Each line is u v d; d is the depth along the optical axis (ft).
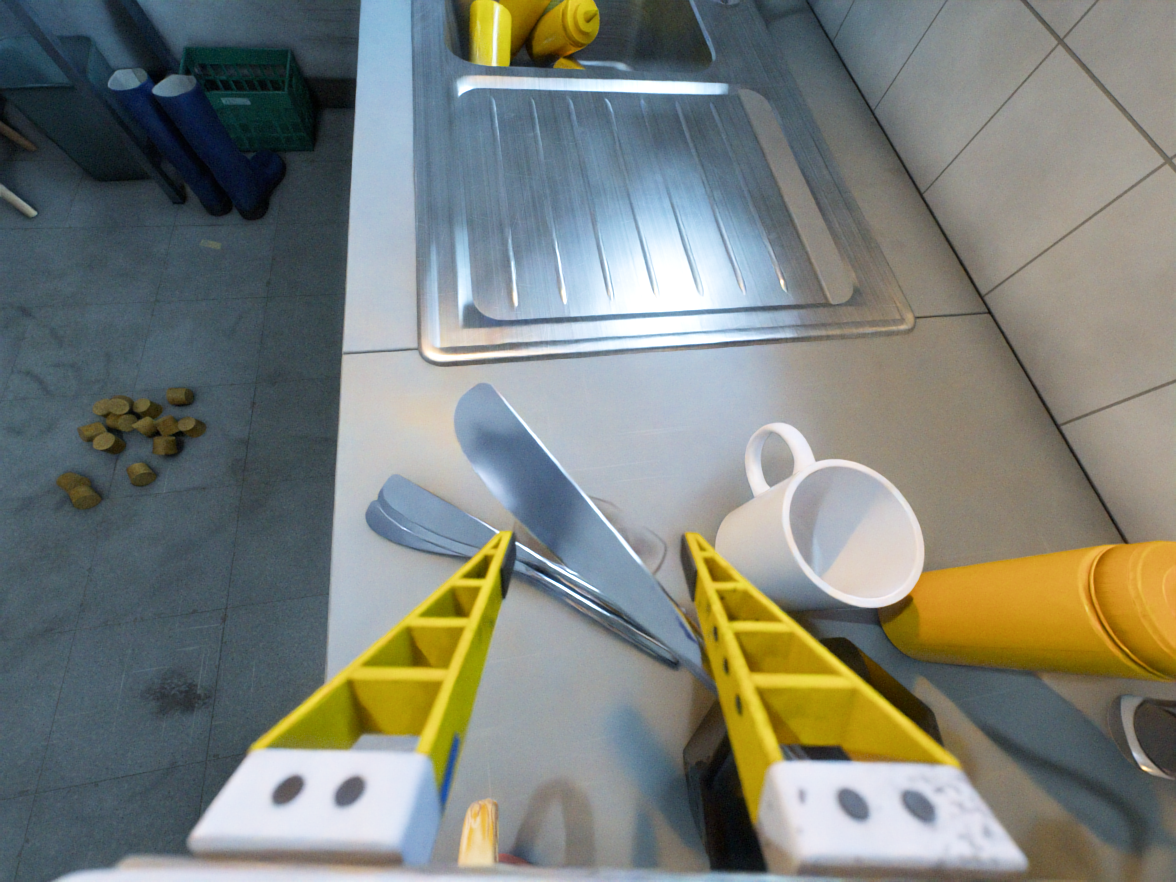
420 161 1.472
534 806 0.866
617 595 0.429
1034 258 1.384
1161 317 1.131
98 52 4.255
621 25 2.600
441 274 1.314
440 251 1.346
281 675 3.267
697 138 1.722
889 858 0.197
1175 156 1.081
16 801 2.852
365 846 0.205
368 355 1.195
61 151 4.856
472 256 1.379
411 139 1.525
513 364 1.235
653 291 1.405
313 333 4.360
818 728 0.293
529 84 1.718
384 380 1.173
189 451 3.801
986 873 0.199
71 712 3.052
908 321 1.446
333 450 3.944
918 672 1.043
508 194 1.496
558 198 1.516
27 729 2.992
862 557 0.942
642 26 2.564
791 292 1.472
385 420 1.131
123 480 3.654
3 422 3.721
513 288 1.339
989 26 1.441
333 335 4.376
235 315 4.339
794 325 1.391
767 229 1.573
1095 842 0.951
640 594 0.427
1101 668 0.683
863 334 1.408
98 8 4.485
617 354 1.284
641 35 2.595
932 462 1.267
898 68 1.765
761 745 0.246
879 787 0.222
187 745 3.055
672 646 0.409
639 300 1.387
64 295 4.217
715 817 0.687
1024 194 1.393
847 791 0.218
